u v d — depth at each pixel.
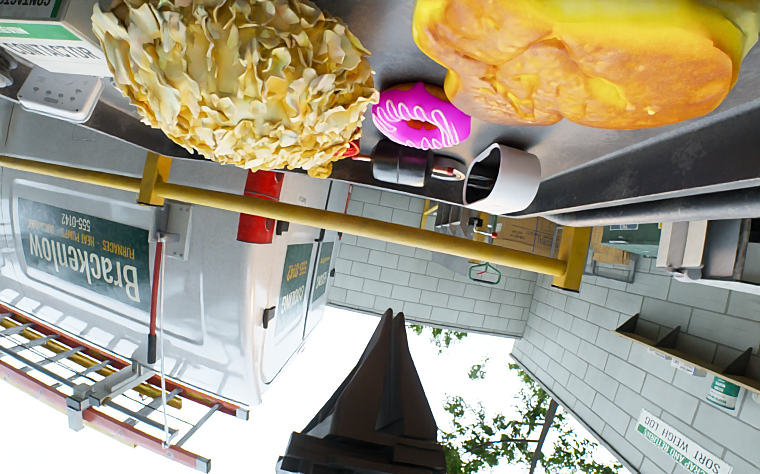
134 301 1.018
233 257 0.920
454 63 0.126
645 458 1.386
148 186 0.585
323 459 0.094
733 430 0.980
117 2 0.094
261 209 0.578
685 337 1.366
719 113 0.130
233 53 0.111
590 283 2.428
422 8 0.094
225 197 0.582
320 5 0.143
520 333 3.542
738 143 0.122
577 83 0.101
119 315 1.056
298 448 0.094
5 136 0.947
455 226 1.728
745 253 0.558
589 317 2.336
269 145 0.162
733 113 0.124
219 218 0.907
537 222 2.964
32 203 0.970
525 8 0.074
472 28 0.093
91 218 0.953
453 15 0.090
